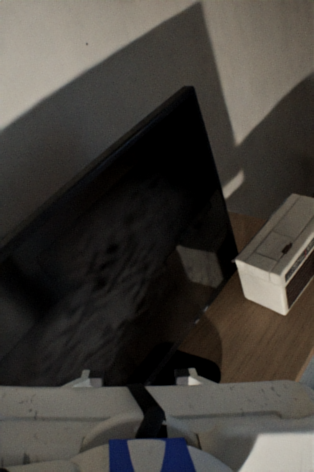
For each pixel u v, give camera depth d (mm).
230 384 234
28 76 665
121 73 813
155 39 858
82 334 594
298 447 167
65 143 757
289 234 835
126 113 851
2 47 618
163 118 613
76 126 765
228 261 867
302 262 818
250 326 861
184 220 714
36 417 197
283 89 1344
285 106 1382
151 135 603
